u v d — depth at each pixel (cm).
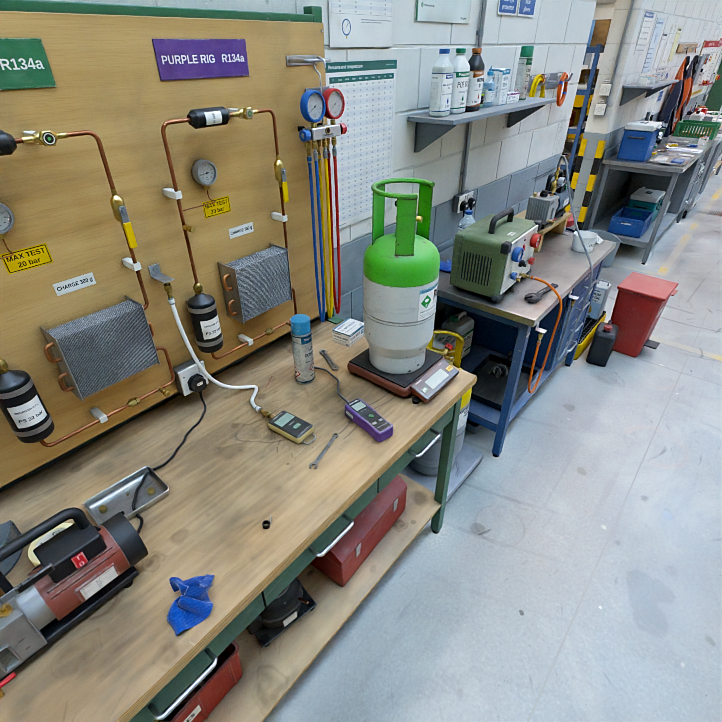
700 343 334.7
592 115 418.9
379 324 140.6
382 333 141.7
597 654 164.8
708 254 475.2
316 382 156.5
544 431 259.9
